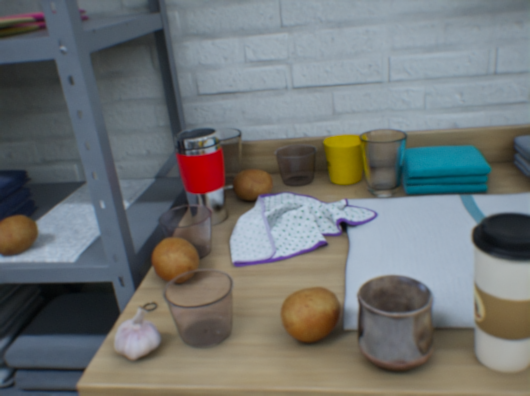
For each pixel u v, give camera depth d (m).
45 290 1.519
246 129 1.236
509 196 0.982
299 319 0.628
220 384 0.611
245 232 0.931
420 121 1.173
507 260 0.519
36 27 0.932
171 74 1.153
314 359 0.634
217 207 0.998
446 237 0.867
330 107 1.193
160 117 1.253
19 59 0.770
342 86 1.170
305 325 0.627
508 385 0.565
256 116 1.223
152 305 0.777
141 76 1.221
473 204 0.968
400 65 1.129
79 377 1.149
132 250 0.912
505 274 0.527
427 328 0.576
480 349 0.594
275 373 0.618
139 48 1.192
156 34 1.155
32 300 1.306
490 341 0.575
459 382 0.576
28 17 0.919
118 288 0.917
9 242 0.938
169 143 1.280
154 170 1.312
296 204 0.971
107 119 1.274
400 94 1.155
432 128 1.176
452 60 1.111
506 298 0.539
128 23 0.938
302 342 0.665
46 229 1.064
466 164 1.021
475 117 1.155
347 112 1.189
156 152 1.295
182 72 1.205
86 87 0.773
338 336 0.669
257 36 1.148
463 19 1.078
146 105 1.250
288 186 1.155
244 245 0.910
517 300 0.535
